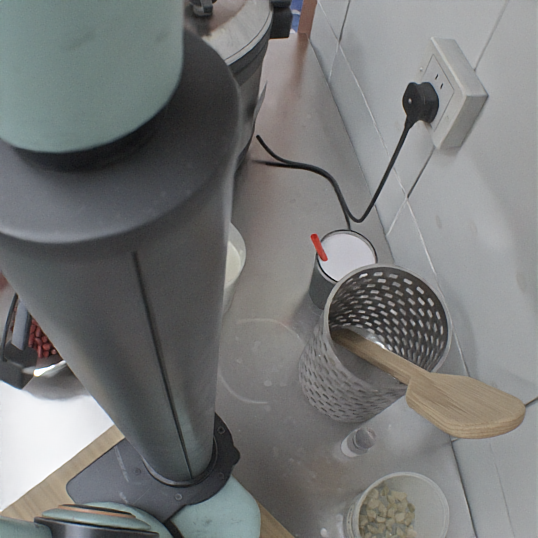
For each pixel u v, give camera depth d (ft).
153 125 0.271
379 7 2.210
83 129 0.226
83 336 0.356
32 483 1.863
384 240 2.543
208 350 0.505
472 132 1.733
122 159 0.267
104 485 1.312
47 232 0.245
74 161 0.254
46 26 0.173
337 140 2.794
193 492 1.334
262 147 2.719
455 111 1.640
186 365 0.474
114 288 0.294
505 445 1.741
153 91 0.236
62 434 1.975
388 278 1.907
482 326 1.848
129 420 0.609
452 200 1.943
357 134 2.740
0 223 0.244
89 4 0.172
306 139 2.774
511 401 1.213
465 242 1.896
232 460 1.387
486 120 1.639
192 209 0.271
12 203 0.249
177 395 0.539
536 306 1.523
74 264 0.264
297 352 2.248
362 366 2.240
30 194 0.253
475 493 1.970
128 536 0.897
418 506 1.911
